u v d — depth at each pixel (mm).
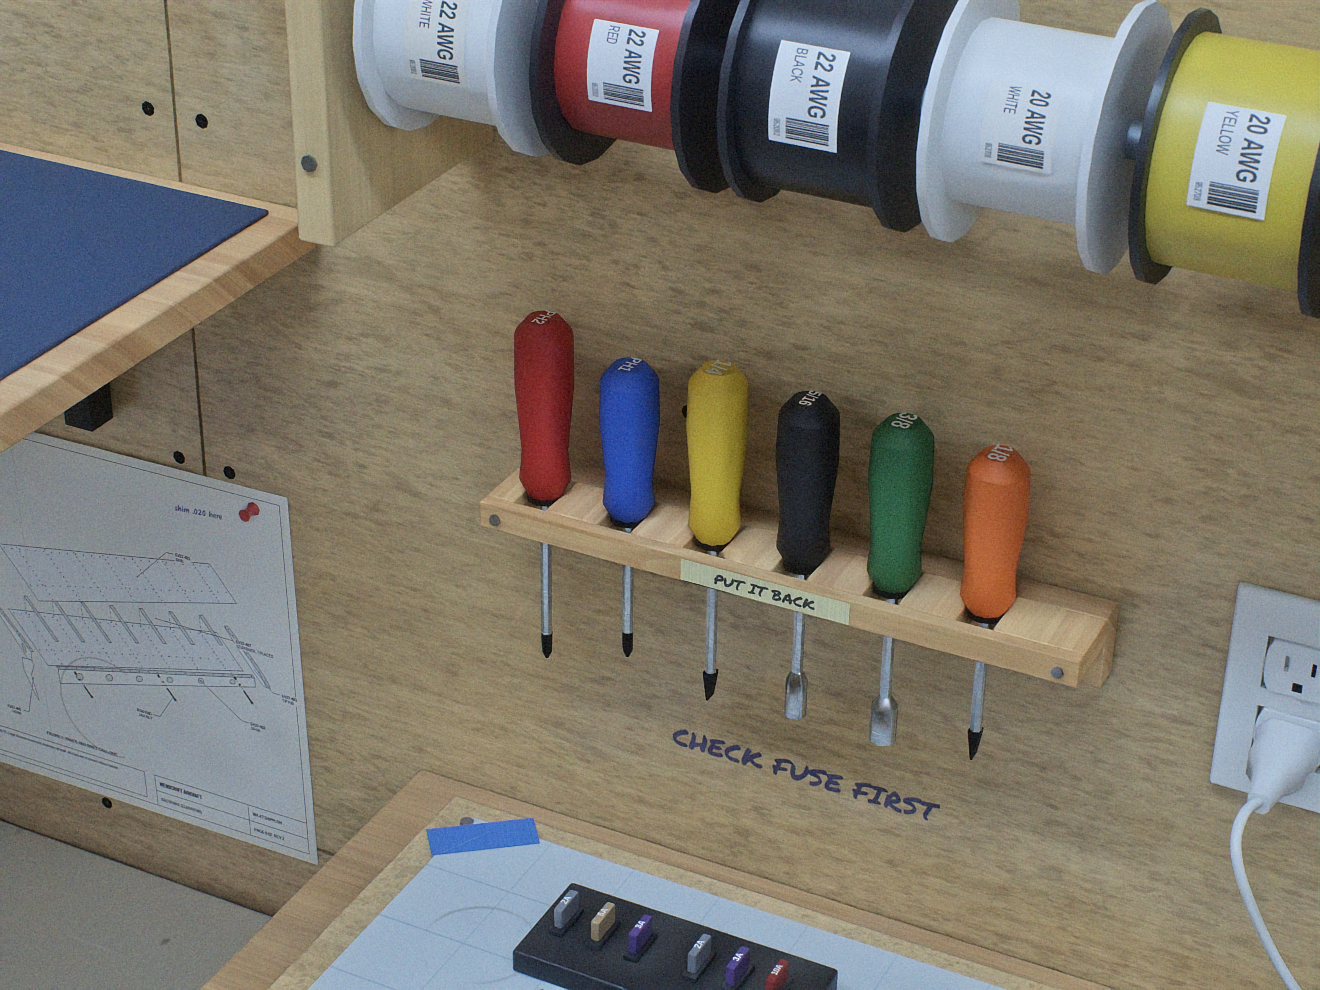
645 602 1368
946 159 1023
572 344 1272
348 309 1372
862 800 1360
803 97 1028
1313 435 1148
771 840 1402
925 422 1239
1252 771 1196
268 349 1411
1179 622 1223
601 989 1296
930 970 1326
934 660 1299
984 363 1209
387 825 1449
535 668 1425
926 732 1321
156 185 1370
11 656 1624
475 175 1295
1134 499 1205
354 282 1362
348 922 1355
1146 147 965
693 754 1400
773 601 1249
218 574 1506
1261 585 1194
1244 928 1285
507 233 1302
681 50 1041
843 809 1369
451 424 1375
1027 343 1194
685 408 1299
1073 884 1321
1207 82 971
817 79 1025
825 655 1329
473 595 1422
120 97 1381
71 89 1395
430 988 1309
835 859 1387
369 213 1185
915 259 1201
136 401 1477
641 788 1429
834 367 1248
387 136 1183
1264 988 1295
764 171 1061
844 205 1206
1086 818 1299
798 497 1230
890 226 1051
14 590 1595
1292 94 959
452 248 1322
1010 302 1189
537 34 1066
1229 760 1239
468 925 1353
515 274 1311
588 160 1134
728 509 1262
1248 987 1300
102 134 1399
